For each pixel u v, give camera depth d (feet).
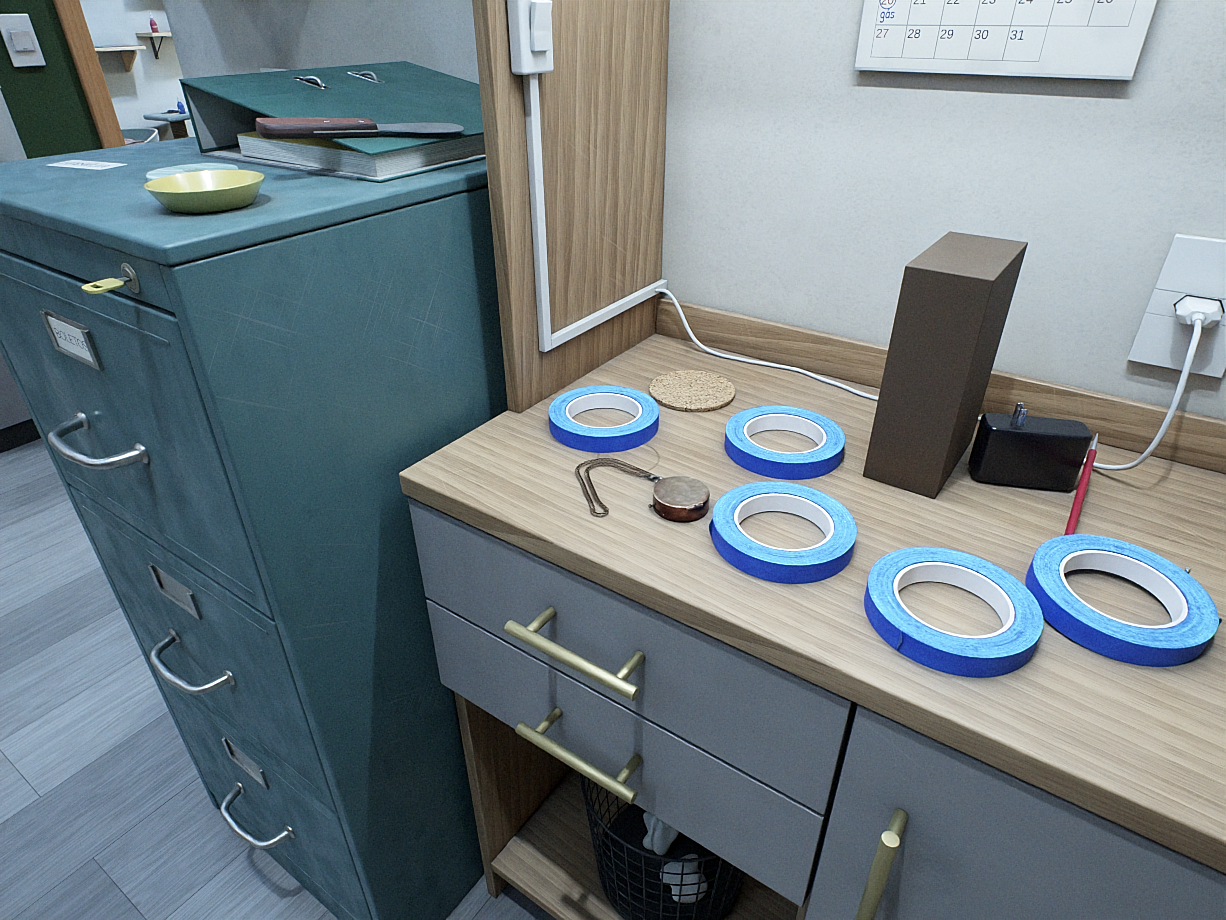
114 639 5.303
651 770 2.304
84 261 1.973
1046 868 1.589
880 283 2.742
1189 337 2.251
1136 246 2.254
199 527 2.343
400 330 2.318
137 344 2.001
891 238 2.651
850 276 2.795
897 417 2.189
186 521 2.389
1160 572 1.834
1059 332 2.474
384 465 2.431
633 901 3.187
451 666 2.776
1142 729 1.525
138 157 2.657
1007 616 1.745
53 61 6.463
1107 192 2.237
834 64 2.513
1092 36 2.080
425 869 3.368
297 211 1.939
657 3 2.672
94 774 4.370
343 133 2.270
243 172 2.081
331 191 2.145
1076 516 2.070
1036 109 2.249
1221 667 1.665
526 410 2.744
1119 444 2.475
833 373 2.956
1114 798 1.412
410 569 2.685
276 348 1.986
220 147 2.722
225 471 2.043
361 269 2.133
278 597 2.236
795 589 1.896
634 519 2.159
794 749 1.885
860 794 1.818
